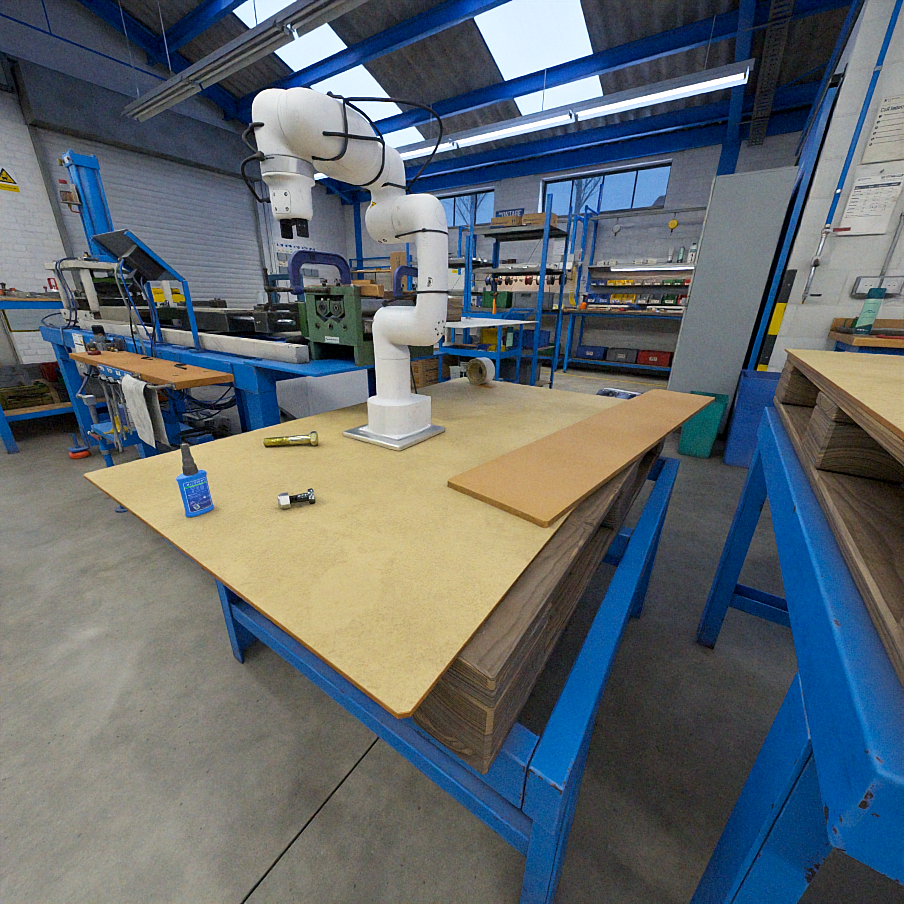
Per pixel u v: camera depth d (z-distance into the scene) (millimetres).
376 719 768
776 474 713
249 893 690
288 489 669
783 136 4437
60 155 4804
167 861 724
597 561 708
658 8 3584
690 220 5111
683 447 2728
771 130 4426
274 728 952
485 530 561
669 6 3572
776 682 1094
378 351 859
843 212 2304
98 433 1590
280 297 7475
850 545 418
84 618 1263
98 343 1626
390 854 739
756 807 399
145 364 1296
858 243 2306
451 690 391
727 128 4610
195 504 577
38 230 4801
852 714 272
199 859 728
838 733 284
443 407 1203
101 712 980
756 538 1774
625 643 1210
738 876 403
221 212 6368
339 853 739
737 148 4669
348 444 881
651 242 5413
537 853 584
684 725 977
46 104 4421
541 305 3852
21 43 4395
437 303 771
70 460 2455
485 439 931
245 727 953
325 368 1080
